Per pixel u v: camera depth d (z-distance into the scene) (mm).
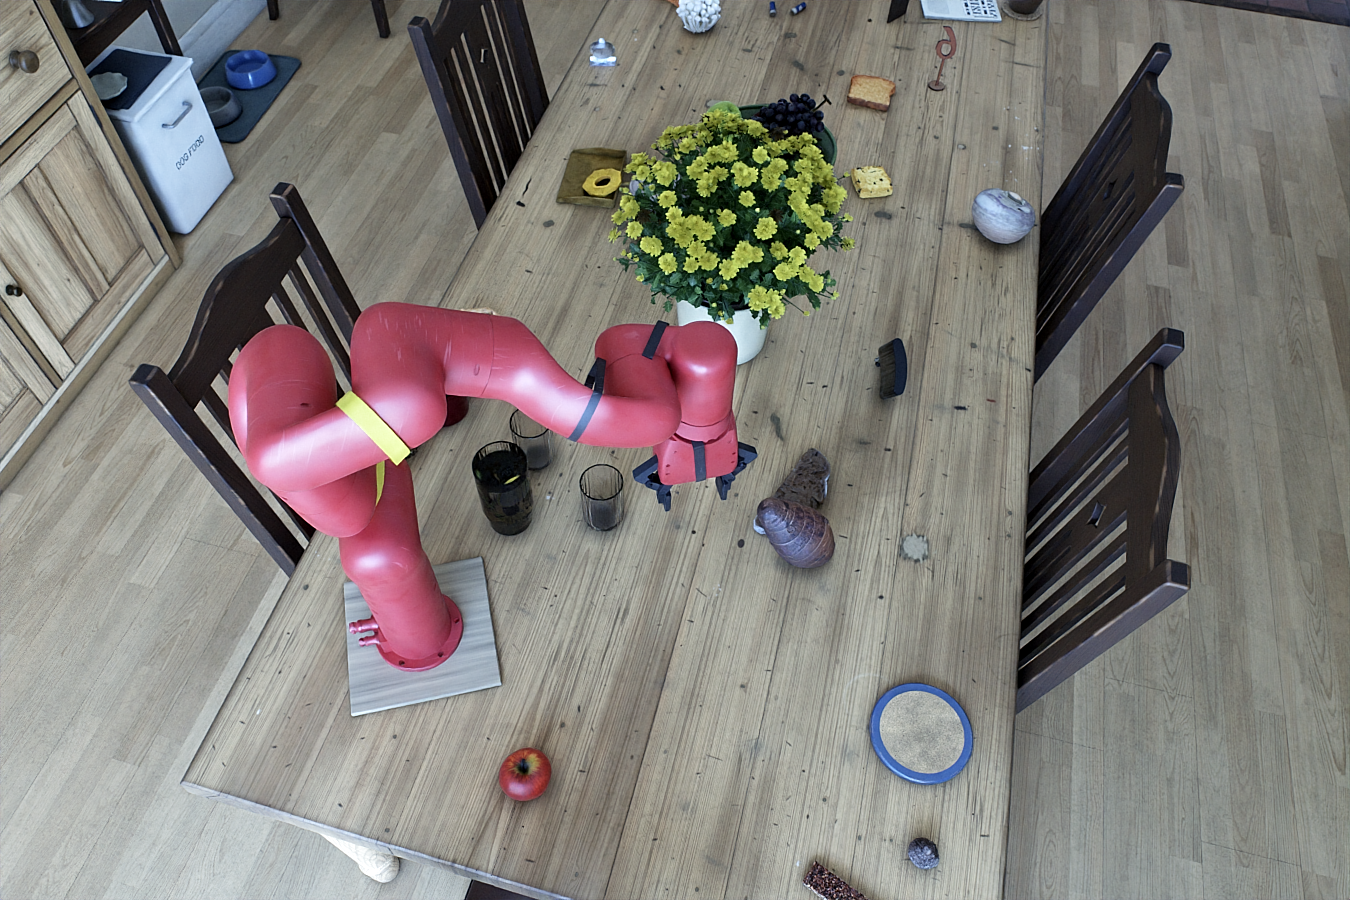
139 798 2022
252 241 3013
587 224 1956
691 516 1558
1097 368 2745
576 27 3724
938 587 1488
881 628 1447
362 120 3374
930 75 2272
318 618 1446
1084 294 1742
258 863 1951
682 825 1278
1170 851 1981
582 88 2225
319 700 1372
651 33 2360
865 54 2318
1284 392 2701
